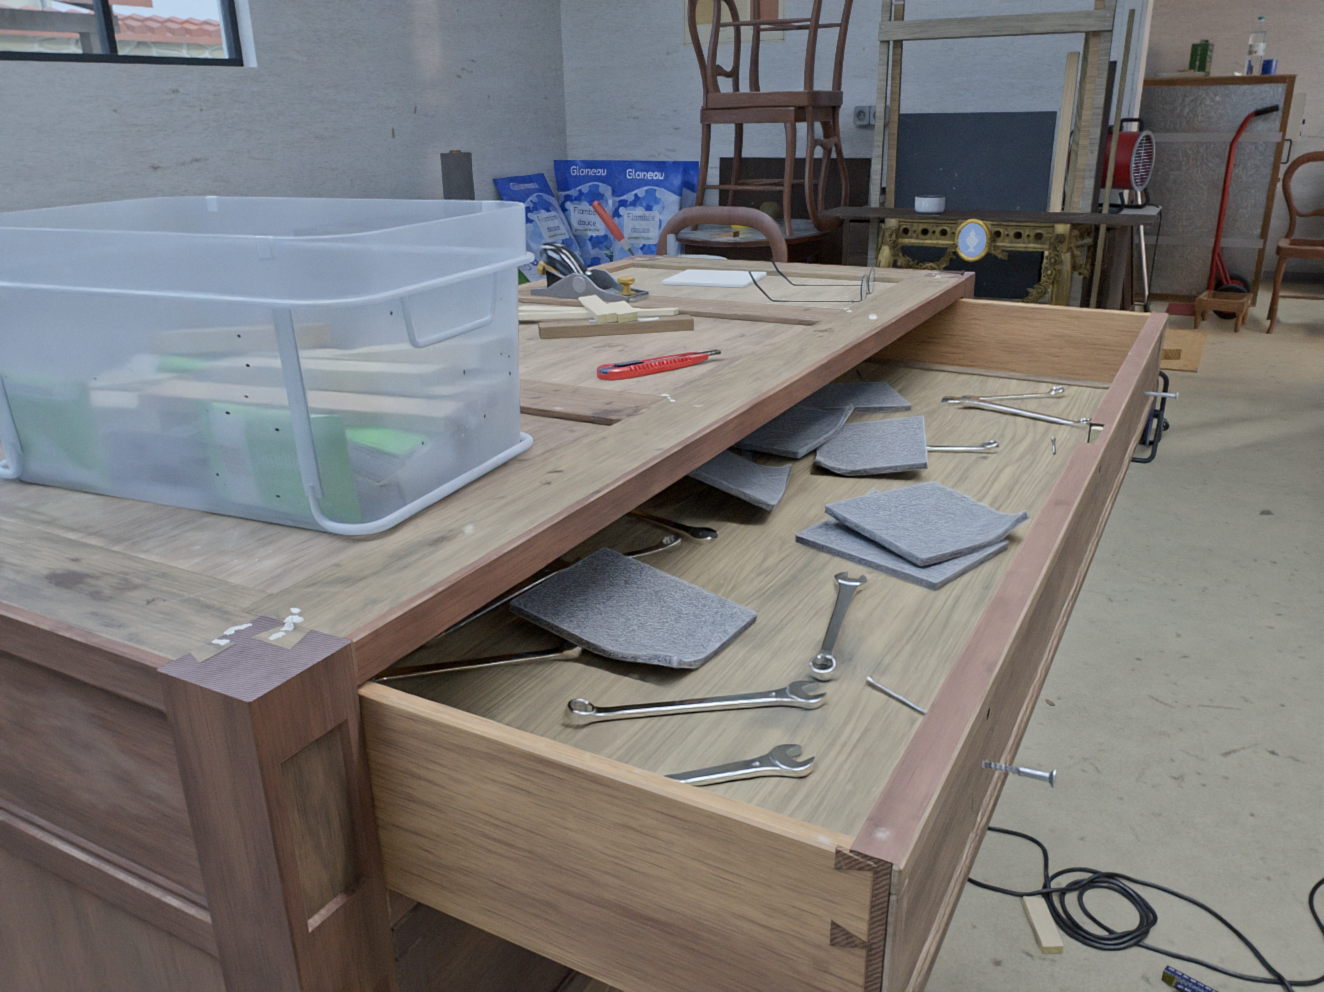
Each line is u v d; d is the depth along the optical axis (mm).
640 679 698
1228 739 2070
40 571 570
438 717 478
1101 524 955
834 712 659
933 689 683
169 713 471
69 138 2997
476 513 640
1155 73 7103
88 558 586
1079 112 3578
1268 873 1711
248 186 3554
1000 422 1244
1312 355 5111
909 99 4306
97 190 3093
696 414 837
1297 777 1950
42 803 585
